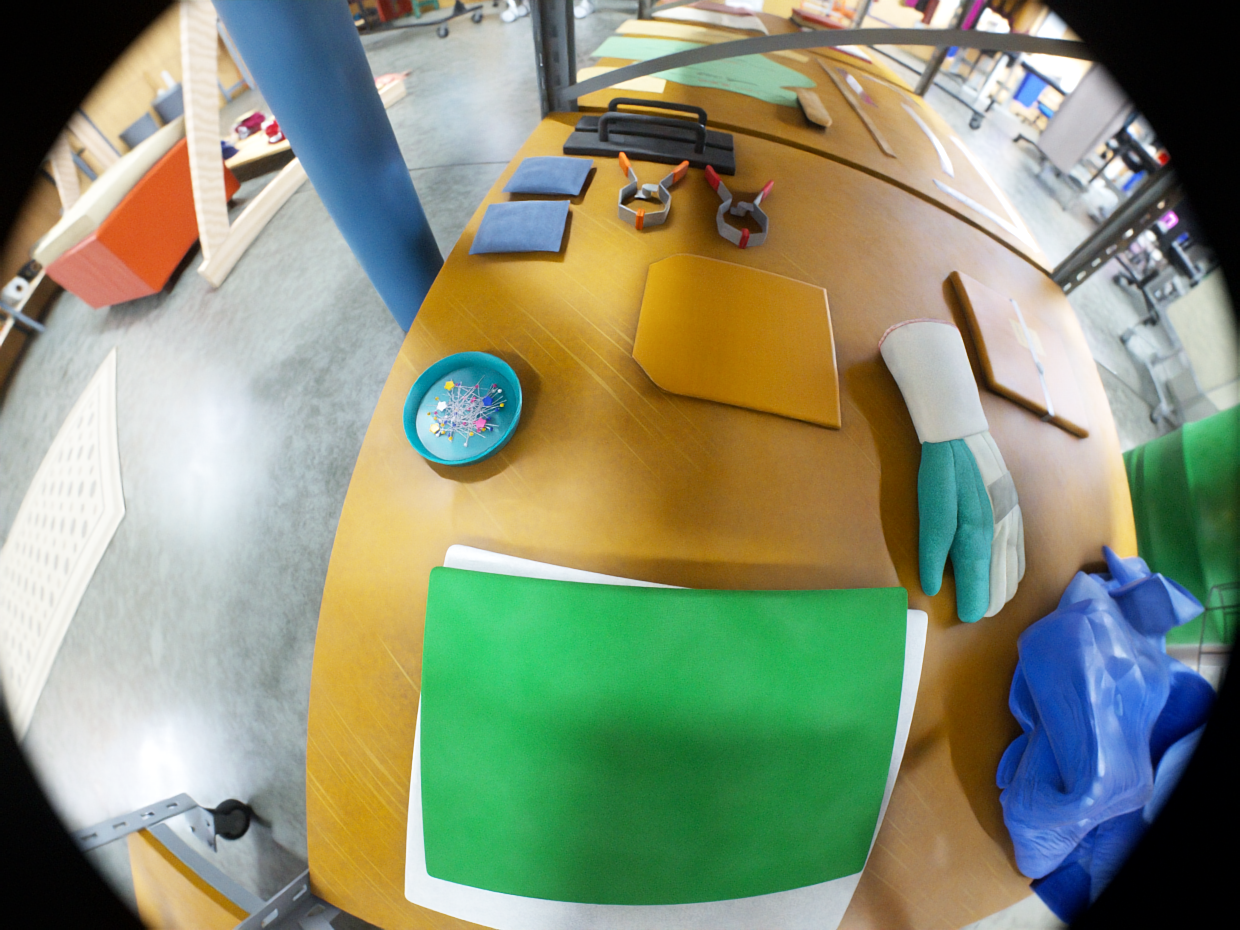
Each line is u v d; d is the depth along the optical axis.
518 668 0.256
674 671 0.256
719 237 0.416
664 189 0.415
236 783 0.405
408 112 1.013
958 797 0.230
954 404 0.301
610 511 0.322
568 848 0.213
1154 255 1.640
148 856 0.156
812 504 0.325
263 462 0.593
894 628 0.261
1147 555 0.367
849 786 0.222
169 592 0.507
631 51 0.678
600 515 0.321
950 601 0.297
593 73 0.603
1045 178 1.379
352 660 0.281
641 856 0.211
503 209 0.394
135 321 0.754
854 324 0.385
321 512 0.569
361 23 1.908
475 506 0.322
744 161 0.480
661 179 0.452
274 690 0.475
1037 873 0.131
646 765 0.235
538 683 0.253
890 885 0.204
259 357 0.664
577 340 0.368
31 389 0.714
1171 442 0.346
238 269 0.768
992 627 0.286
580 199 0.435
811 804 0.220
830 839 0.207
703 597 0.271
